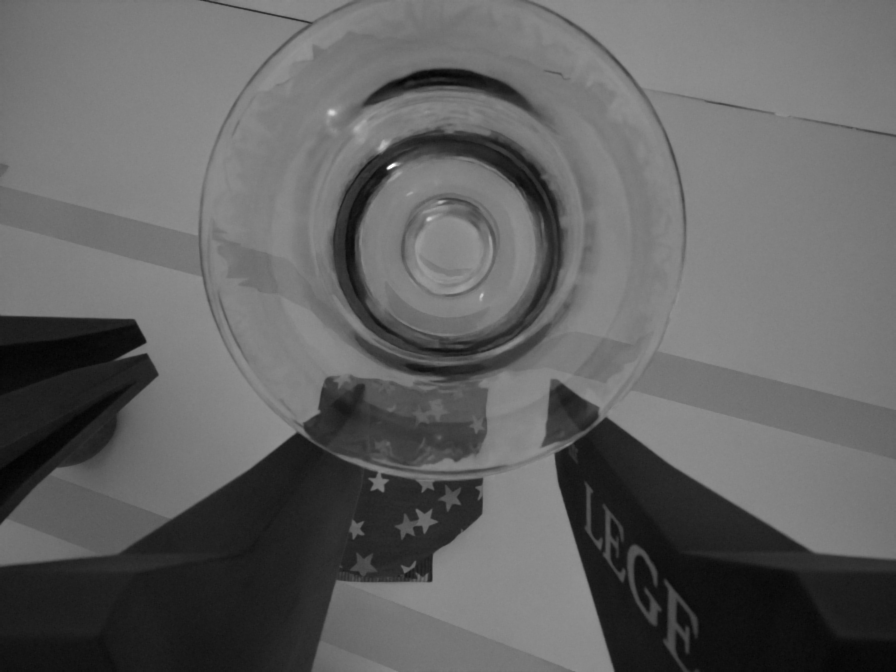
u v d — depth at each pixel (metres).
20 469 0.139
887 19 0.390
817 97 0.454
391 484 0.377
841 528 0.356
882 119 0.454
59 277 0.459
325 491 0.098
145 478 0.393
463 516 0.363
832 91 0.446
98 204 0.484
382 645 0.345
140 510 0.385
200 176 0.489
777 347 0.402
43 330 0.135
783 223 0.439
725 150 0.468
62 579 0.051
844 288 0.416
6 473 0.139
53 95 0.534
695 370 0.399
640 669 0.085
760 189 0.452
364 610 0.353
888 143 0.460
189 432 0.403
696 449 0.378
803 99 0.459
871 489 0.363
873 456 0.371
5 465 0.140
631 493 0.082
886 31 0.396
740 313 0.413
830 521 0.357
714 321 0.412
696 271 0.428
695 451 0.378
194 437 0.402
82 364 0.147
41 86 0.540
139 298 0.447
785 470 0.370
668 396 0.393
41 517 0.387
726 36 0.433
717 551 0.070
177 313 0.440
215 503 0.082
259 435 0.400
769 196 0.449
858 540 0.353
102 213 0.480
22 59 0.554
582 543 0.106
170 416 0.409
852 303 0.411
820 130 0.469
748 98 0.474
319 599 0.098
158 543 0.074
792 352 0.400
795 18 0.407
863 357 0.396
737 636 0.059
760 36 0.426
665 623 0.075
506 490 0.376
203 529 0.076
